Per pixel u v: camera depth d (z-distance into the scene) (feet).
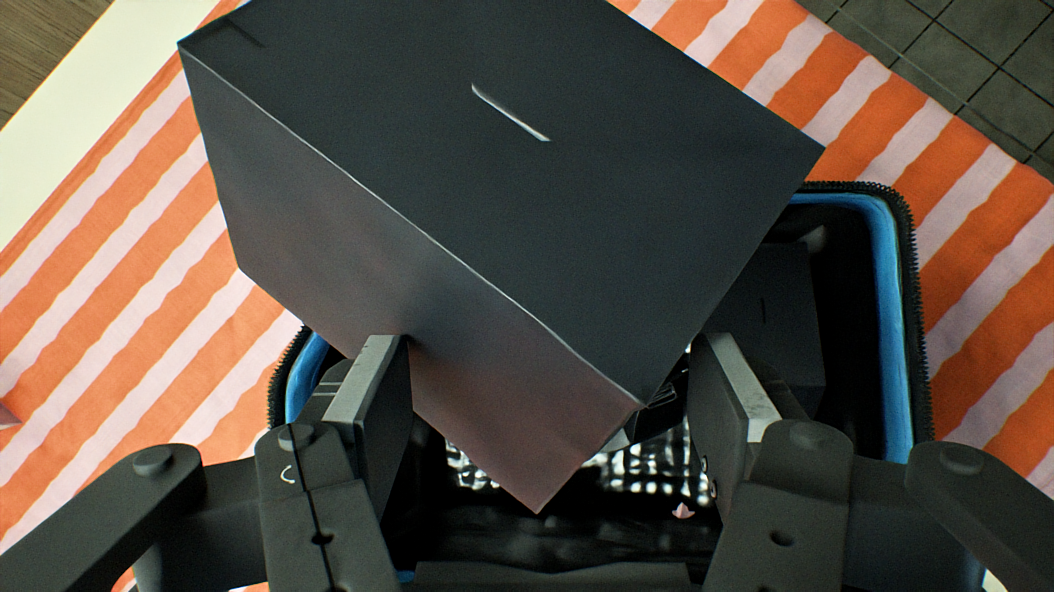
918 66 4.565
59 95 2.439
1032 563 0.256
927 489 0.306
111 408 2.262
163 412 2.234
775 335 1.432
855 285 1.364
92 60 2.437
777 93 2.071
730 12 2.117
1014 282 1.914
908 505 0.314
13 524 2.263
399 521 1.695
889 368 1.215
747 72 2.092
